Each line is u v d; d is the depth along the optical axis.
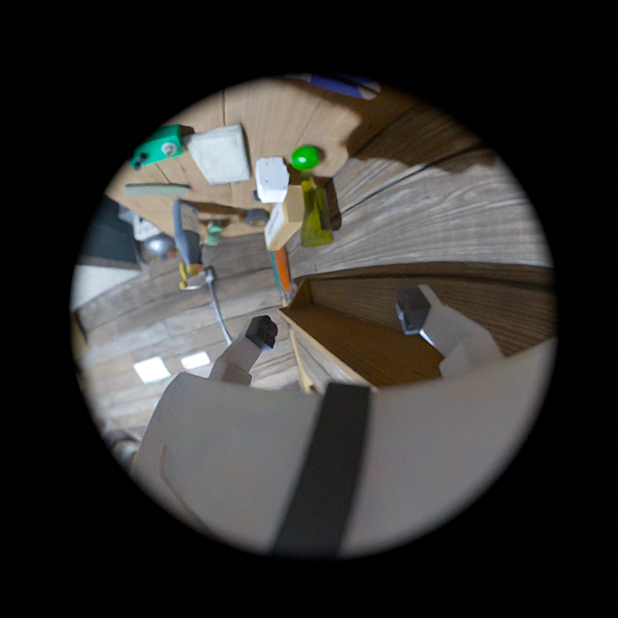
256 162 0.185
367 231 0.279
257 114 0.077
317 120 0.107
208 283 1.024
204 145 0.093
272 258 0.954
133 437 0.653
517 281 0.073
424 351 0.198
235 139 0.107
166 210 0.201
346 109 0.083
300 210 0.344
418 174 0.128
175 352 0.967
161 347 0.887
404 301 0.055
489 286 0.105
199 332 1.063
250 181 0.247
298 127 0.119
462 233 0.118
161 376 0.901
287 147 0.165
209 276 0.978
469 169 0.064
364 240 0.297
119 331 0.617
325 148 0.179
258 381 1.445
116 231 0.288
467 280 0.135
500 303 0.095
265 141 0.138
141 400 0.771
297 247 0.682
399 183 0.164
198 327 1.051
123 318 0.634
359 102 0.067
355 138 0.148
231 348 0.068
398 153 0.130
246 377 0.069
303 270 0.698
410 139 0.098
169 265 0.811
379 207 0.225
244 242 1.087
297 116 0.095
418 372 0.161
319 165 0.236
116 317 0.585
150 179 0.094
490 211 0.070
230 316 1.180
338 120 0.107
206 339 1.107
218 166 0.151
